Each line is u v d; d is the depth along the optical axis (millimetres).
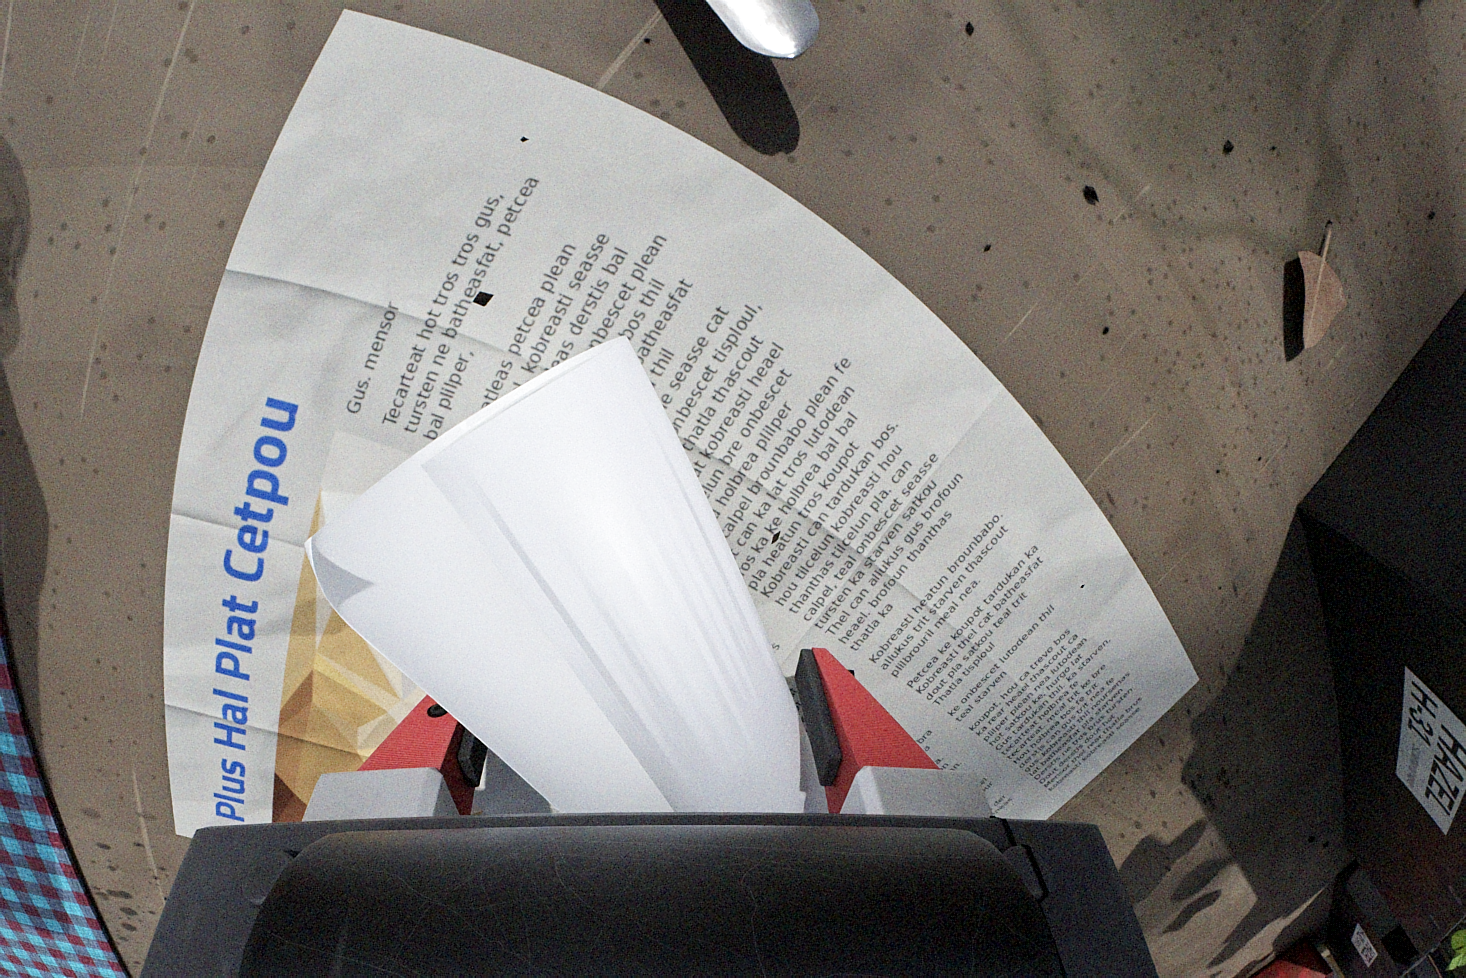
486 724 78
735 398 73
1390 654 87
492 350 61
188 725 96
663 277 57
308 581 82
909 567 100
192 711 94
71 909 124
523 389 67
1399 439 52
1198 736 152
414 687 104
